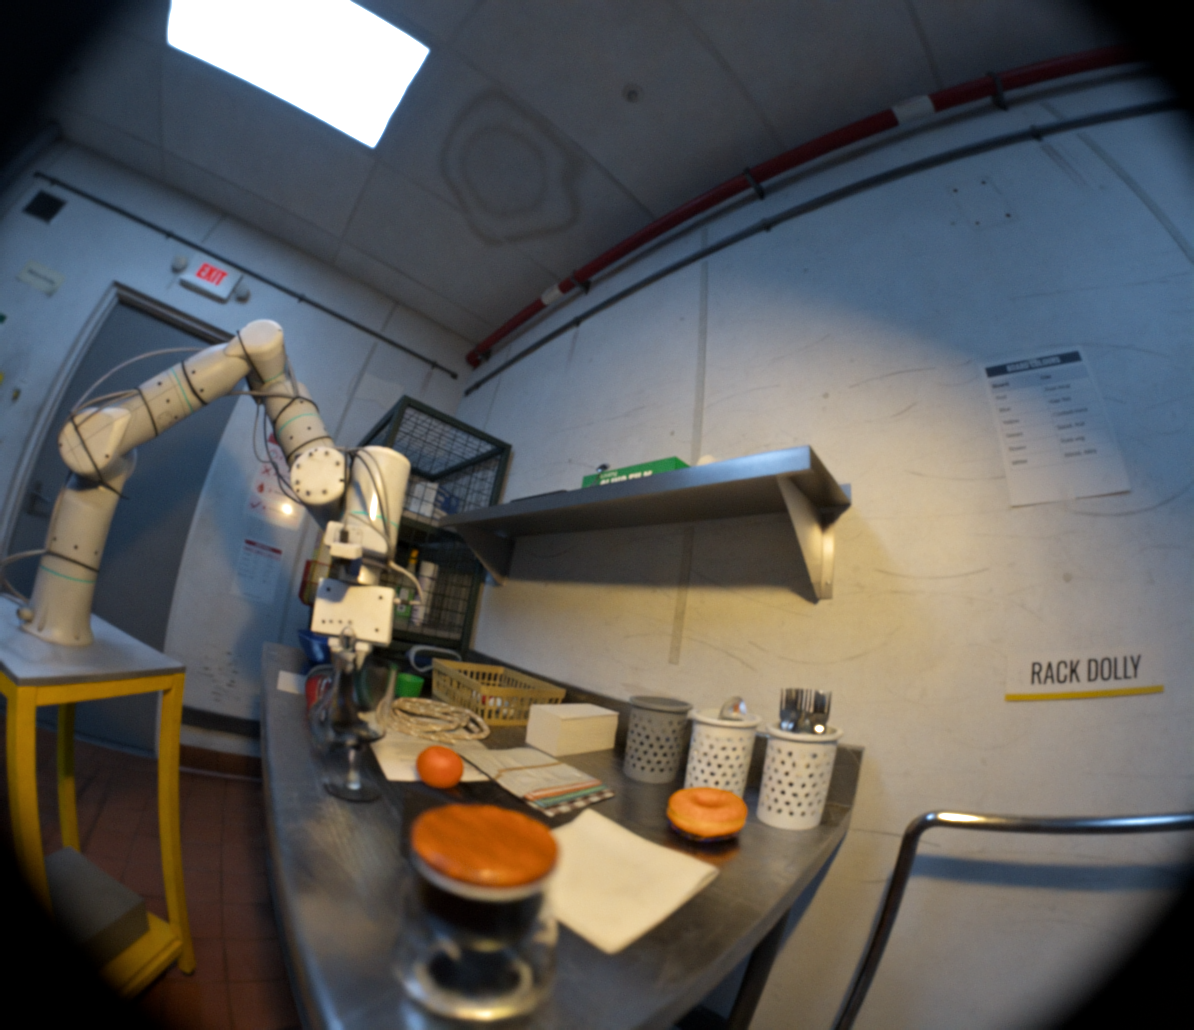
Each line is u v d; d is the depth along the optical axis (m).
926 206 0.676
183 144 0.874
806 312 0.868
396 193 1.397
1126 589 0.294
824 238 0.883
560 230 1.600
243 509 1.471
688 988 0.153
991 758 0.367
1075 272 0.407
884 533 0.617
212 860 0.652
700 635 0.812
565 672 1.042
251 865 0.734
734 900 0.258
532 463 1.506
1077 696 0.306
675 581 0.903
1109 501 0.341
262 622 1.468
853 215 0.831
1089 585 0.341
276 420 0.638
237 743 1.243
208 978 0.271
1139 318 0.310
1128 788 0.195
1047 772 0.297
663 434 1.081
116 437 0.396
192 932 0.363
